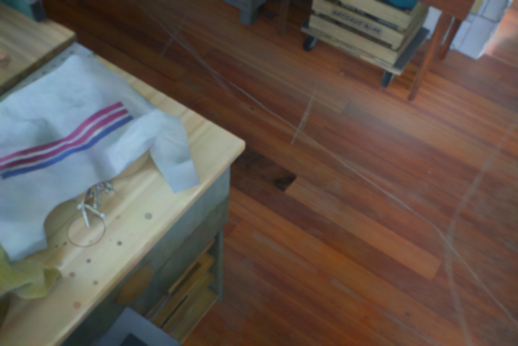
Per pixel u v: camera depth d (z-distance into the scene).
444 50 2.258
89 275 0.805
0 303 0.766
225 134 0.979
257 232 1.771
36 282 0.742
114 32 2.304
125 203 0.882
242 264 1.700
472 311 1.649
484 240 1.799
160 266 0.974
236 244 1.741
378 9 1.932
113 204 0.880
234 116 2.061
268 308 1.620
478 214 1.859
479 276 1.720
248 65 2.230
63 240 0.837
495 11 2.141
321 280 1.683
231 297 1.634
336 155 1.977
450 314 1.640
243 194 1.855
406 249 1.763
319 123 2.064
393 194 1.889
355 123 2.074
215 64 2.223
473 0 1.657
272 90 2.153
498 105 2.172
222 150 0.957
